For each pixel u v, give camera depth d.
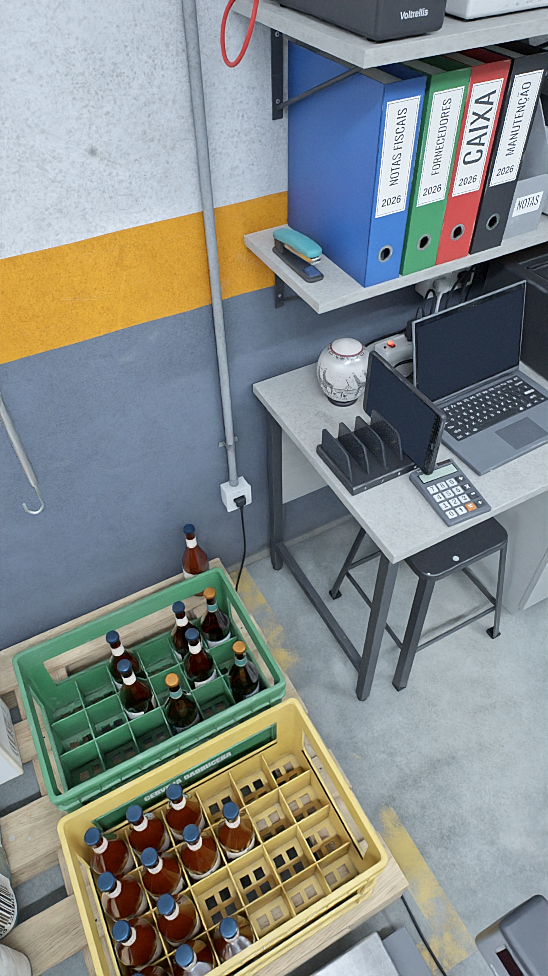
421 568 1.525
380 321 1.633
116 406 1.411
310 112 1.081
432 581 1.528
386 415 1.350
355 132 0.991
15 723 1.756
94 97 0.993
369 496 1.300
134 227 1.161
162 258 1.228
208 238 1.222
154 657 1.676
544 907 0.725
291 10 0.909
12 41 0.899
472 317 1.395
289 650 1.889
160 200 1.151
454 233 1.207
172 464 1.616
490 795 1.605
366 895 1.325
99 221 1.124
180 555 1.886
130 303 1.259
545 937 0.706
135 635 1.909
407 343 1.597
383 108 0.917
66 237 1.115
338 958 1.314
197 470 1.676
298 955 1.276
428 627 1.931
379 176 0.990
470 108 0.987
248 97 1.105
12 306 1.150
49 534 1.573
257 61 1.073
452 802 1.596
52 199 1.063
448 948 1.394
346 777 1.505
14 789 1.639
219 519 1.861
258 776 1.501
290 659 1.869
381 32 0.760
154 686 1.605
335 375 1.394
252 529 1.975
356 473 1.306
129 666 1.390
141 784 1.224
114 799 1.210
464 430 1.406
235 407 1.589
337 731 1.723
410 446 1.309
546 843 1.530
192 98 1.047
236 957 1.027
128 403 1.421
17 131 0.974
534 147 1.199
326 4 0.820
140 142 1.069
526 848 1.523
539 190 1.198
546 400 1.471
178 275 1.269
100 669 1.590
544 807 1.584
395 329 1.680
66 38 0.927
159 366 1.394
